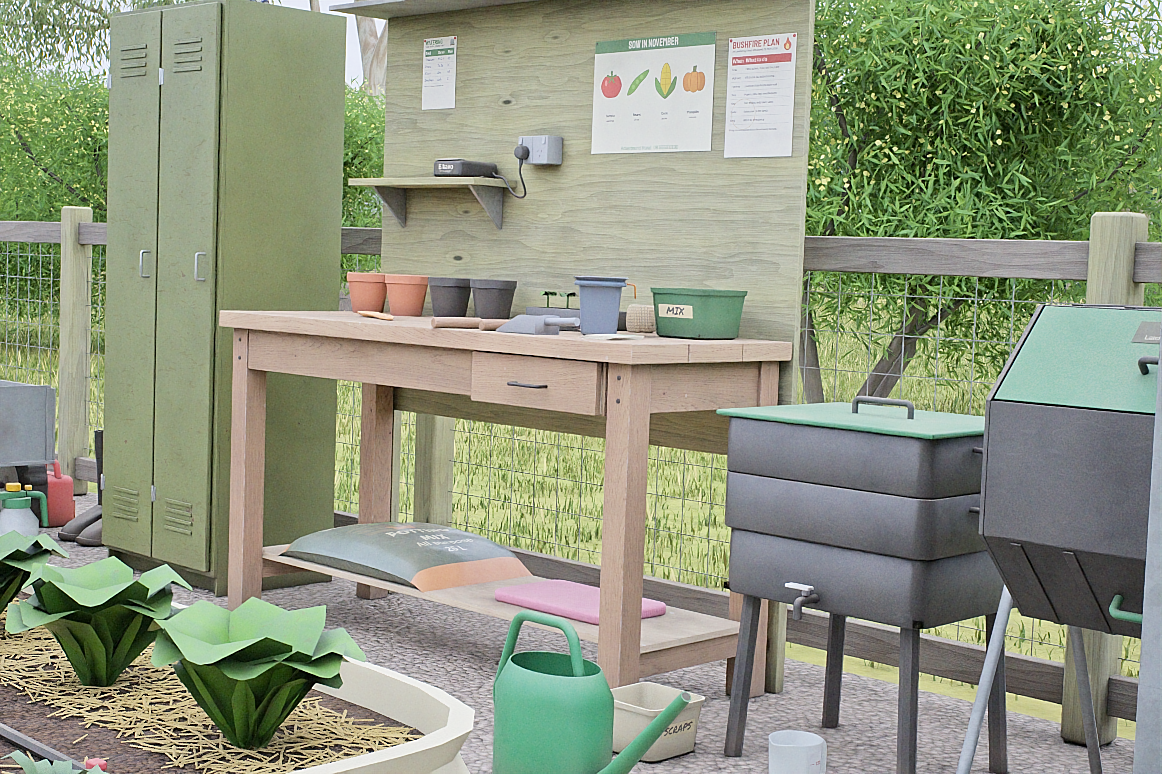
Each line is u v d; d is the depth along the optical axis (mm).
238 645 1729
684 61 4269
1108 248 3695
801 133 4020
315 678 1827
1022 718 3998
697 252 4258
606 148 4468
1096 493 2778
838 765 3561
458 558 4458
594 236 4510
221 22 4927
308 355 4506
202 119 4975
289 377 5178
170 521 5156
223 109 4932
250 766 1766
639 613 3761
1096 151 9955
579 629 3930
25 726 1898
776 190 4077
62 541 5899
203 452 5018
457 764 1813
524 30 4678
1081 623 2974
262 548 4847
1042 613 3021
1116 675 3767
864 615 3322
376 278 4935
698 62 4236
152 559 5272
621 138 4429
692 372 3845
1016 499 2882
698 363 3858
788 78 4040
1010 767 3593
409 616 4879
